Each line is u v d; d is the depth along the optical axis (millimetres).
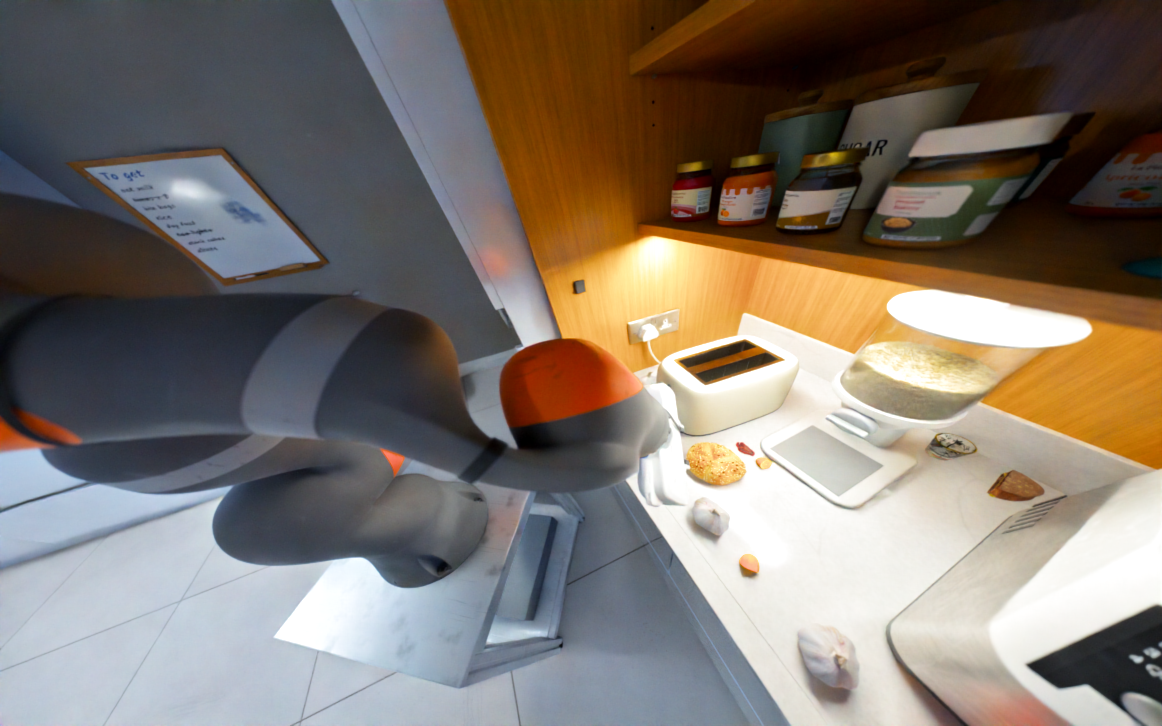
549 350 241
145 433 156
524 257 540
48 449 209
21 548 1285
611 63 374
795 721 300
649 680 826
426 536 526
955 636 255
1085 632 203
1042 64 315
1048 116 181
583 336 667
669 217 547
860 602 370
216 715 873
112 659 1020
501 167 437
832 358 672
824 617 363
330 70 1115
